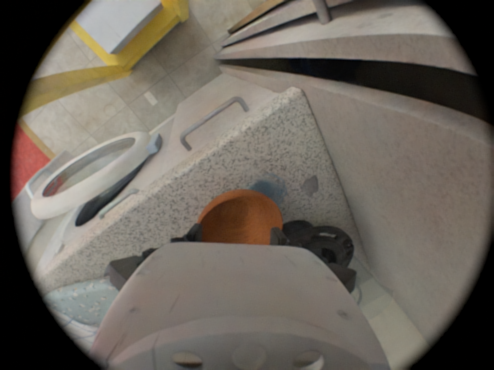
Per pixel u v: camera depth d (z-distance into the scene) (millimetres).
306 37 205
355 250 485
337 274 131
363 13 172
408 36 98
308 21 289
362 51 138
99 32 626
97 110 949
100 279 282
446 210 147
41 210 476
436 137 120
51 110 879
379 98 161
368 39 126
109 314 58
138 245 313
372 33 121
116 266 118
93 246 292
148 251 137
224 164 287
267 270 91
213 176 292
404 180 182
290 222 371
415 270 271
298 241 299
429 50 92
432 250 199
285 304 66
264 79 412
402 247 273
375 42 122
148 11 641
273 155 301
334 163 338
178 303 63
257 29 443
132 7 620
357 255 499
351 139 234
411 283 314
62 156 934
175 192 288
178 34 898
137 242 310
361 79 1188
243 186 313
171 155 429
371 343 53
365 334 57
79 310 279
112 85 919
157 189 280
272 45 276
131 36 711
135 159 578
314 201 368
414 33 93
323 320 60
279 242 171
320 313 64
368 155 219
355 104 185
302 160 319
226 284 76
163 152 611
